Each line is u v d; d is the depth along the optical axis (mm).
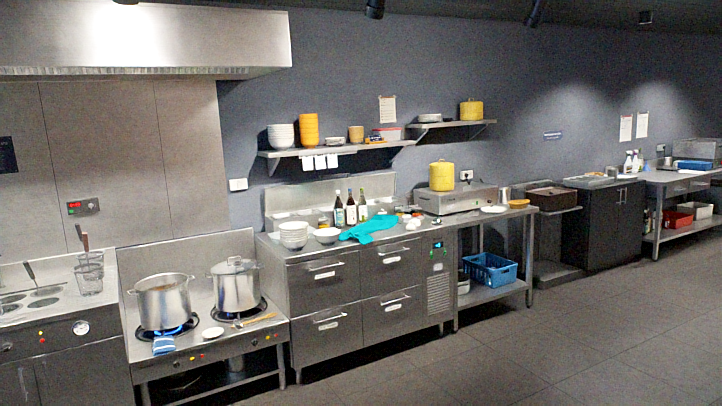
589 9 3834
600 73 4938
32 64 1863
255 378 2838
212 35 2174
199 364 2595
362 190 3407
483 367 3089
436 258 3310
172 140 2987
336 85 3485
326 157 3535
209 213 3171
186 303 2742
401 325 3242
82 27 1925
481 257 4237
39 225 2707
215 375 2867
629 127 5328
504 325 3656
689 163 5313
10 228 2642
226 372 2895
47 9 1859
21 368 2175
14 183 2619
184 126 3009
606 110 5081
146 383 2532
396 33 3666
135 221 2953
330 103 3483
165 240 3060
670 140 5781
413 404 2740
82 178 2776
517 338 3446
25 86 2577
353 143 3468
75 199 2757
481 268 3923
